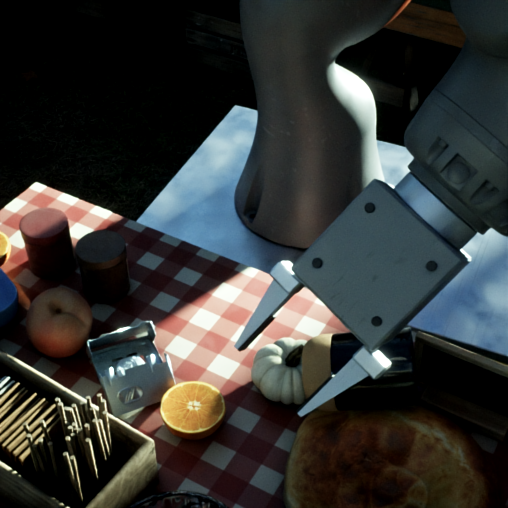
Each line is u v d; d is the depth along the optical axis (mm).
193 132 2921
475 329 1131
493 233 1275
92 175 2743
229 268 1125
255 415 949
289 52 1051
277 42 1045
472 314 1151
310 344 885
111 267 1037
